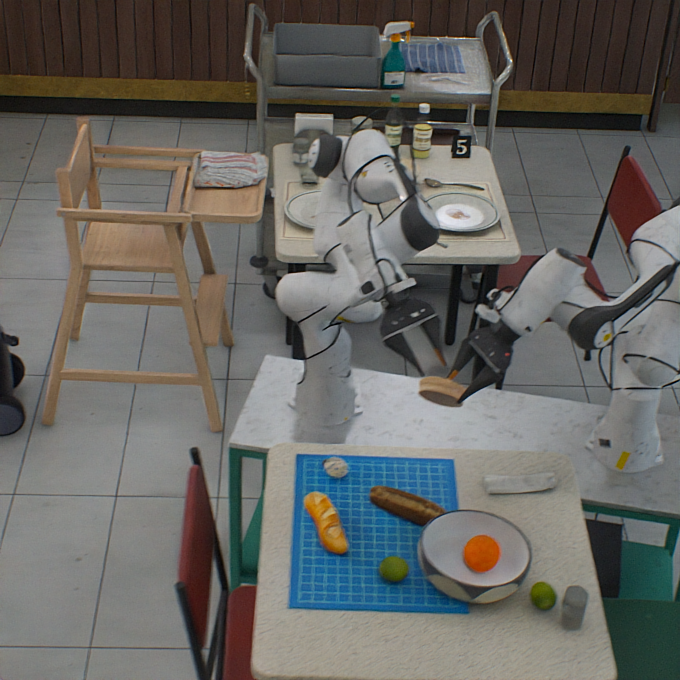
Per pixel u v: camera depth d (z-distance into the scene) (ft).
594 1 19.340
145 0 19.158
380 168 9.725
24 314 15.846
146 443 14.006
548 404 11.338
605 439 10.659
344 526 9.520
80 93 19.936
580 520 9.699
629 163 13.827
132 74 19.793
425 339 15.793
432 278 16.904
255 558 11.675
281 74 14.777
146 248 13.654
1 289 16.260
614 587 11.117
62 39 19.518
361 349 15.569
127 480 13.518
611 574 11.239
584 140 20.305
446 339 15.646
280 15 19.337
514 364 15.461
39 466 13.634
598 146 20.159
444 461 10.156
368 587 9.041
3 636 11.766
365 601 8.934
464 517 9.369
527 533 9.562
